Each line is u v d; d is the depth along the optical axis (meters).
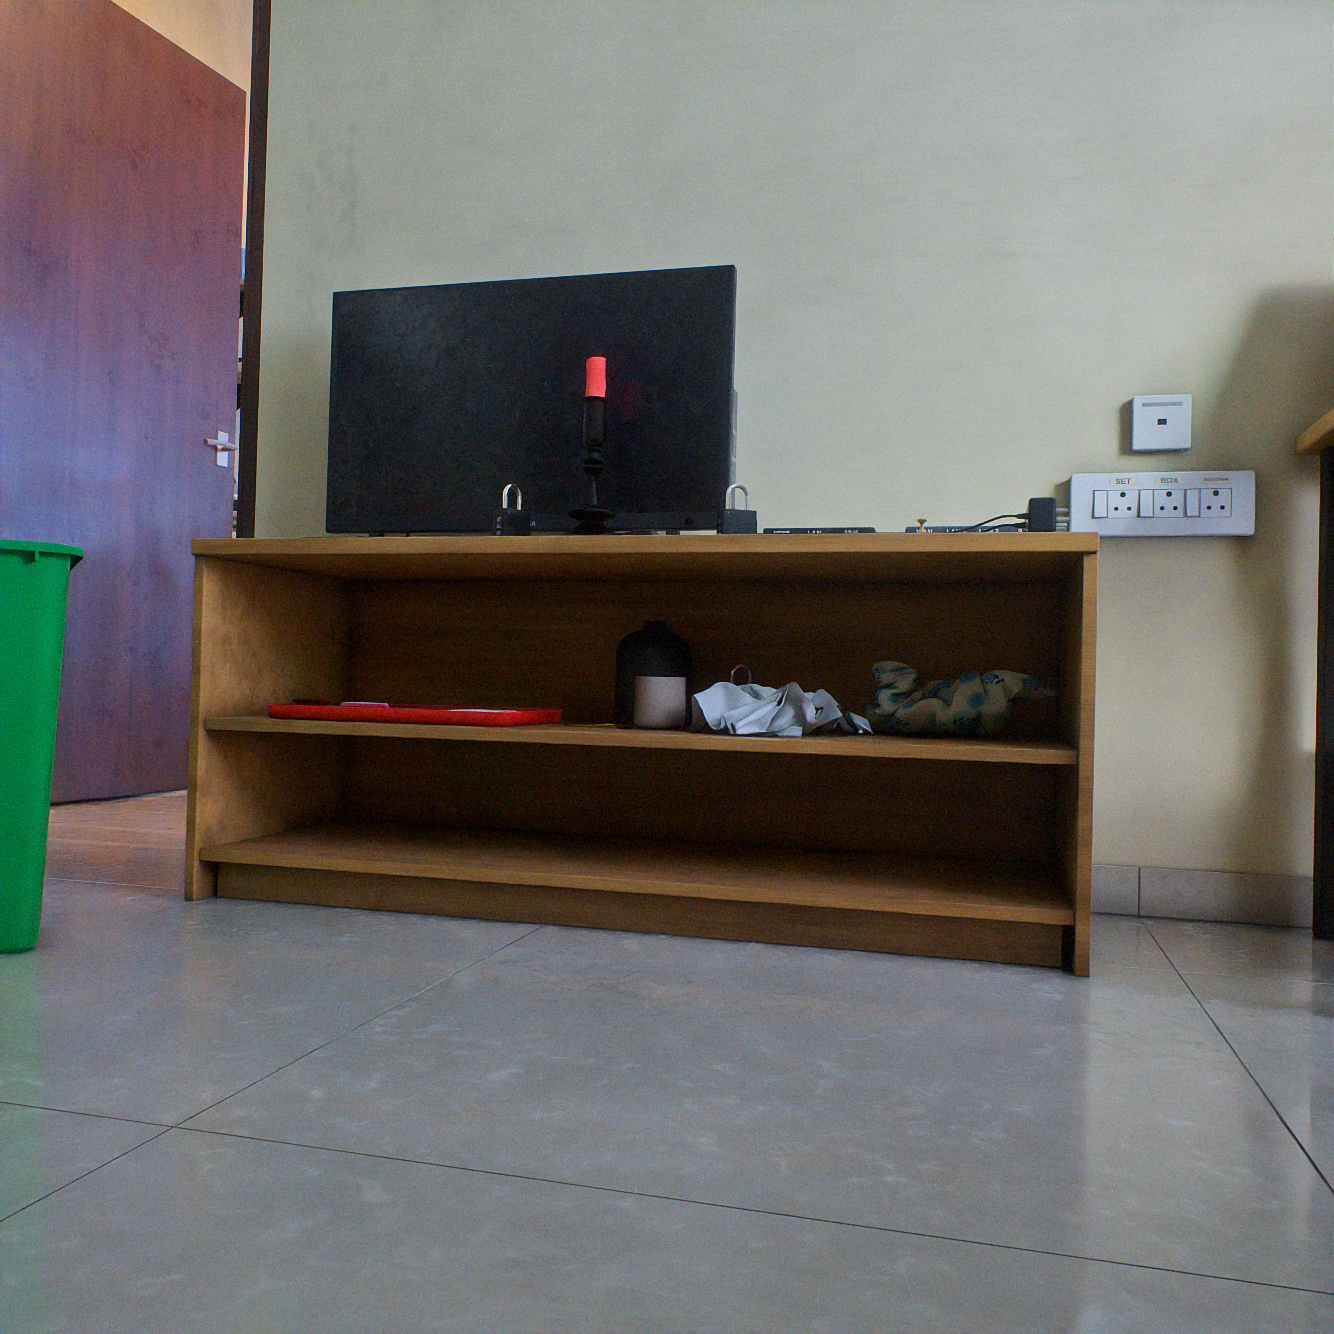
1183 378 1.864
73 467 2.980
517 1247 0.725
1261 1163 0.886
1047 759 1.478
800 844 1.979
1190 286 1.865
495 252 2.177
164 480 3.258
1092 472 1.897
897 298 1.984
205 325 3.390
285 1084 1.001
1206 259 1.860
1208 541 1.850
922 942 1.542
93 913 1.675
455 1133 0.903
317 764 2.112
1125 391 1.887
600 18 2.134
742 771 2.007
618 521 1.945
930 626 1.931
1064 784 1.689
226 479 3.479
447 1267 0.698
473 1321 0.640
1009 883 1.666
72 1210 0.759
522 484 1.990
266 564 1.917
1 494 2.793
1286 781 1.813
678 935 1.629
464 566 1.863
